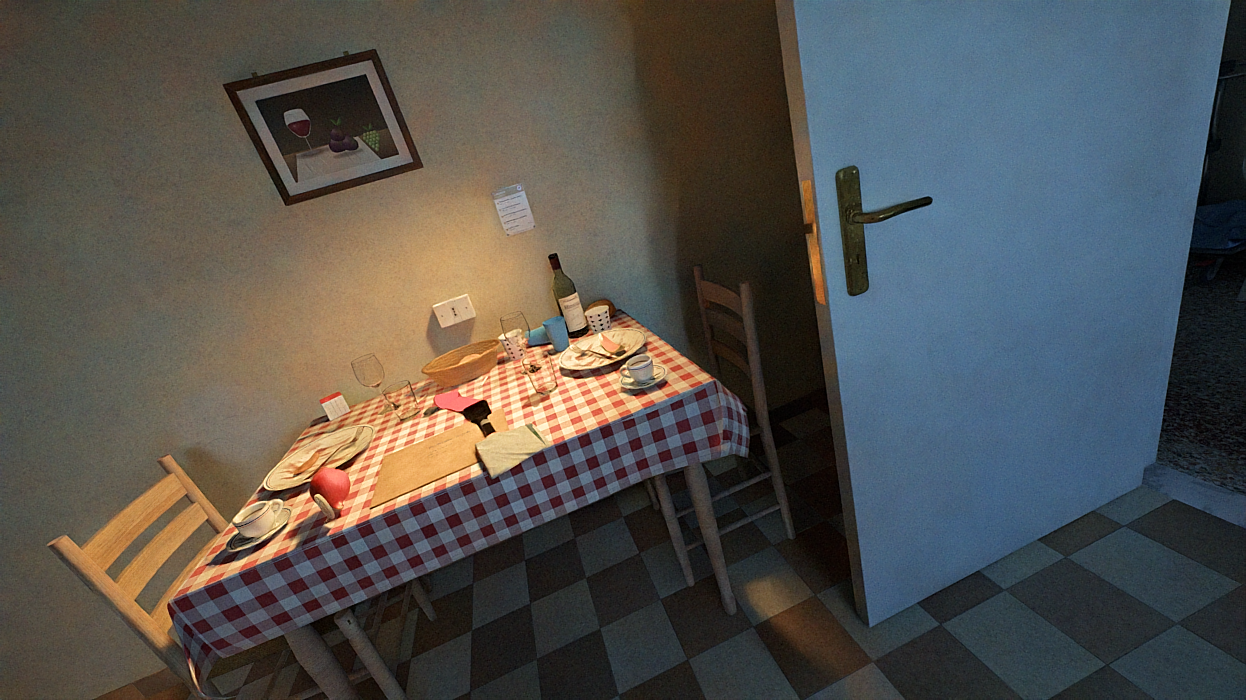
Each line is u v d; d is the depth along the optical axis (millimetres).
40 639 1486
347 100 1304
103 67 1163
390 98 1322
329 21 1254
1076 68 858
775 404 2009
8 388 1288
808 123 749
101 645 1539
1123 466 1253
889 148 801
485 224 1497
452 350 1529
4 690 1499
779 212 1763
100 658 1550
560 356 1322
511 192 1488
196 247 1312
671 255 1695
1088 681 956
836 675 1088
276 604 864
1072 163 918
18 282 1233
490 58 1375
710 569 1447
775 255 1809
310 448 1229
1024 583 1159
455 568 1771
